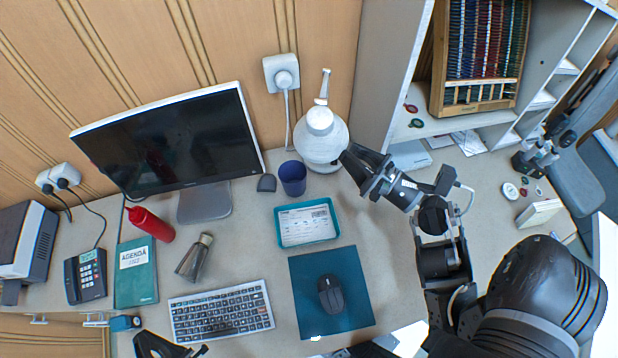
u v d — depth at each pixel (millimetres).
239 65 522
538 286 135
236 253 623
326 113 353
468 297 307
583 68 433
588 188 900
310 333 508
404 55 366
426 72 666
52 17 263
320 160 419
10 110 353
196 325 511
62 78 373
